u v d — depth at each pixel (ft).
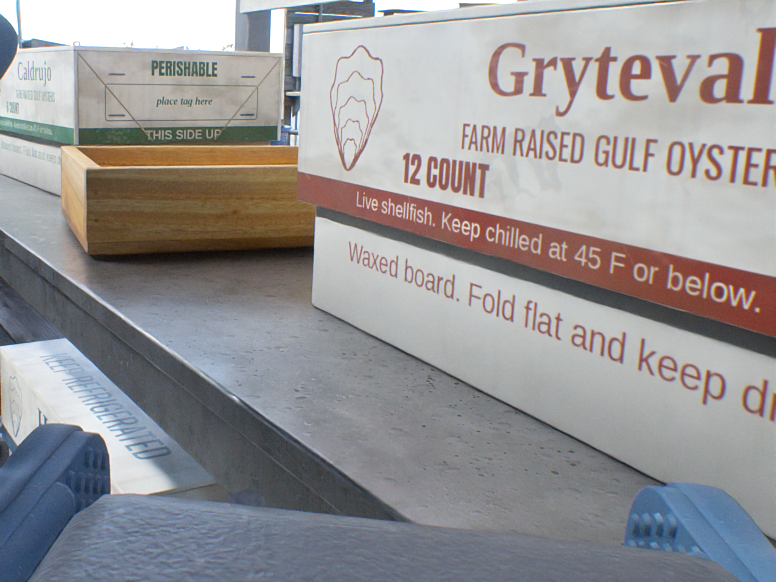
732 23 0.628
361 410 0.882
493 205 0.876
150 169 1.579
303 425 0.841
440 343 1.000
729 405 0.666
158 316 1.216
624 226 0.726
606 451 0.781
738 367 0.658
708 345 0.680
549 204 0.804
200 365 1.011
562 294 0.821
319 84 1.193
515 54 0.836
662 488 0.384
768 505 0.641
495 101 0.865
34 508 0.352
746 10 0.617
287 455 0.819
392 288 1.086
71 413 2.468
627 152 0.719
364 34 1.081
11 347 3.058
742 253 0.630
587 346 0.795
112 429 2.361
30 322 11.155
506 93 0.850
